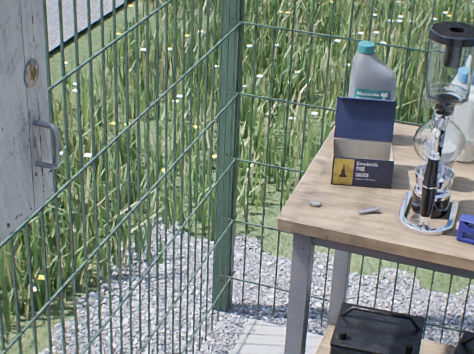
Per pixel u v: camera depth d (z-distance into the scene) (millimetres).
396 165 2198
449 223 1962
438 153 1860
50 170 1348
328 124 3996
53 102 4223
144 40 5074
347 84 4194
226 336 2892
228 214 2823
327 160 2207
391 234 1933
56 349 2804
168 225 3412
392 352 2279
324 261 3271
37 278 2939
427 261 1905
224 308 2923
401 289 3149
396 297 3105
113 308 2990
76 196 3208
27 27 1215
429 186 1884
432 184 1882
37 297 2964
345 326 2360
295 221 1966
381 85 2218
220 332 2911
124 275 3149
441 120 1885
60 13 1595
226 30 2562
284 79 4552
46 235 3058
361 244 1936
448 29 1839
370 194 2074
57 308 2998
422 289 3149
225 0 2525
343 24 4966
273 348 2847
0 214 1239
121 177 3665
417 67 4505
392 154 2104
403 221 1962
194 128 4165
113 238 3126
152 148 3952
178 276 3166
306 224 1959
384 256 1972
